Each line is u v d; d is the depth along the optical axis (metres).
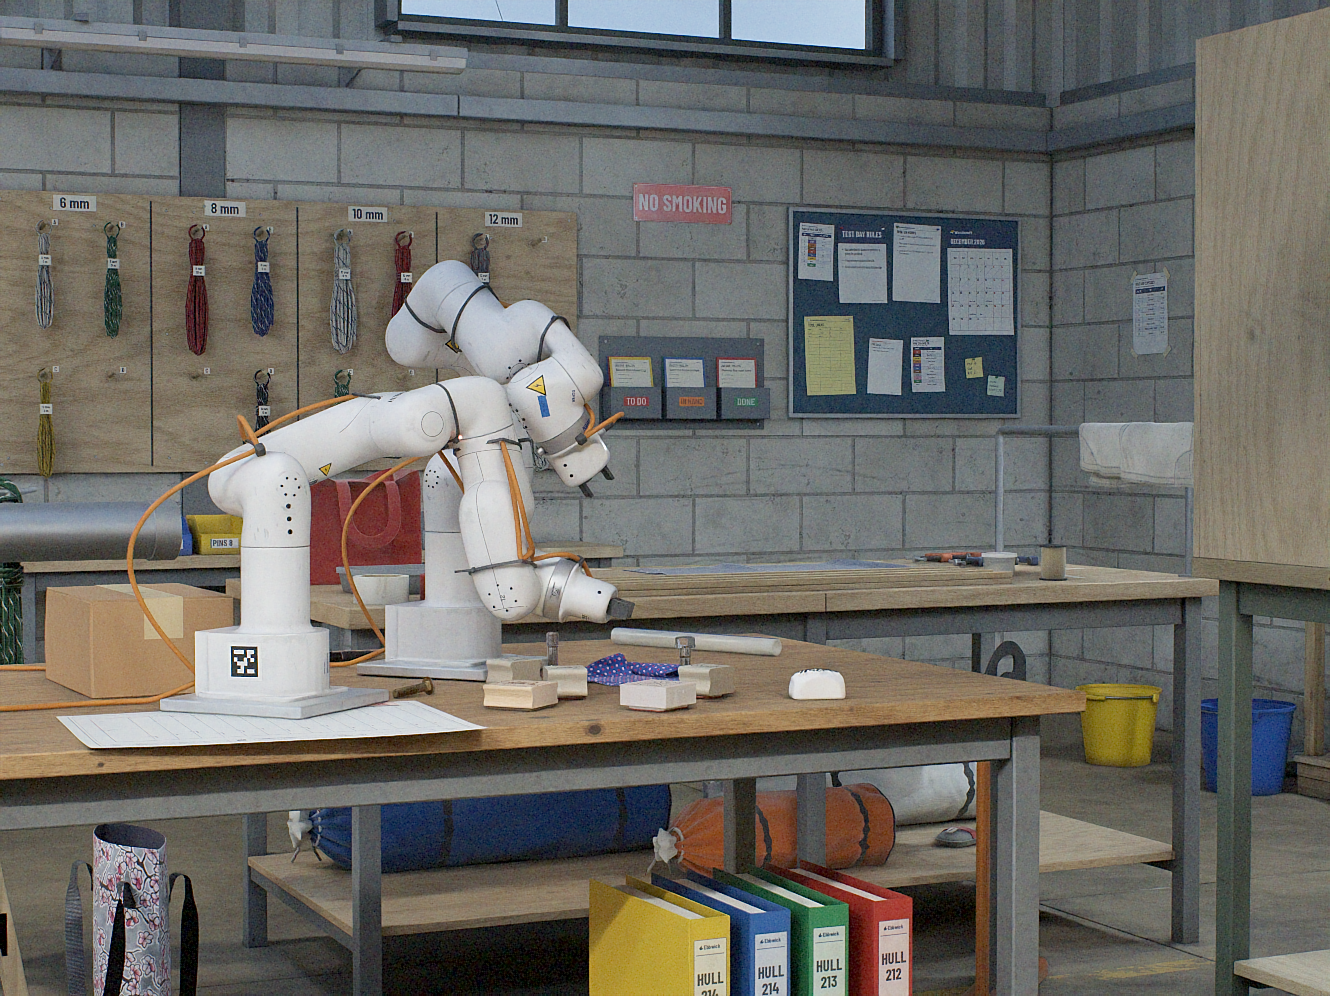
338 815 4.738
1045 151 8.979
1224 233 3.895
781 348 8.593
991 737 2.817
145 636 2.773
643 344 8.352
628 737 2.563
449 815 4.766
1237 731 3.948
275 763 2.442
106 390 7.530
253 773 2.432
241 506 2.660
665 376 8.373
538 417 2.911
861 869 4.791
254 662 2.607
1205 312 3.945
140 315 7.570
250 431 2.661
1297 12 8.002
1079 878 5.702
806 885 2.969
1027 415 9.057
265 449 2.643
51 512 4.274
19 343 7.409
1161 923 5.180
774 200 8.564
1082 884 5.627
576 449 2.942
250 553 2.632
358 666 3.009
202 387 7.663
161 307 7.599
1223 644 3.963
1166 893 5.514
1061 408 9.035
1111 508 8.740
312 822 4.758
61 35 6.924
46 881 5.666
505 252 8.100
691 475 8.451
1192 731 4.961
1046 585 4.748
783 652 3.323
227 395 7.699
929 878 4.730
